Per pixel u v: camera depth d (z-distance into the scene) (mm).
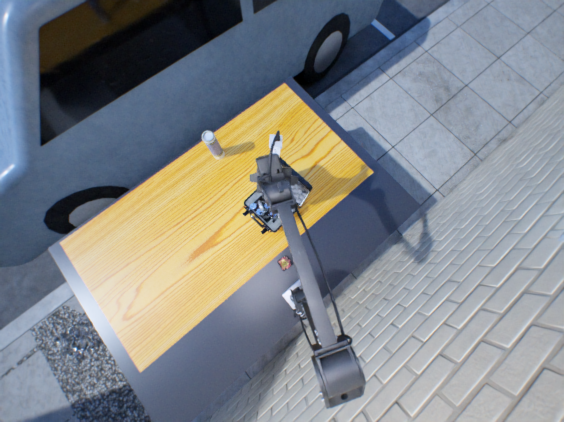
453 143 2004
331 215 1006
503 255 819
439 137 2016
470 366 571
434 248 1250
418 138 2011
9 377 1544
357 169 1058
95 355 1584
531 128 1754
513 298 645
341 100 2092
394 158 1963
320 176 1047
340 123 2036
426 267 1139
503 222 987
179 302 914
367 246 977
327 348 371
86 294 917
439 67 2194
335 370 348
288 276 944
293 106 1132
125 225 984
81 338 1608
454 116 2070
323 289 934
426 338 753
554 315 529
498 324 611
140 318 899
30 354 1579
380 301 1183
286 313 911
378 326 1008
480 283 785
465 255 988
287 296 910
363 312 1216
